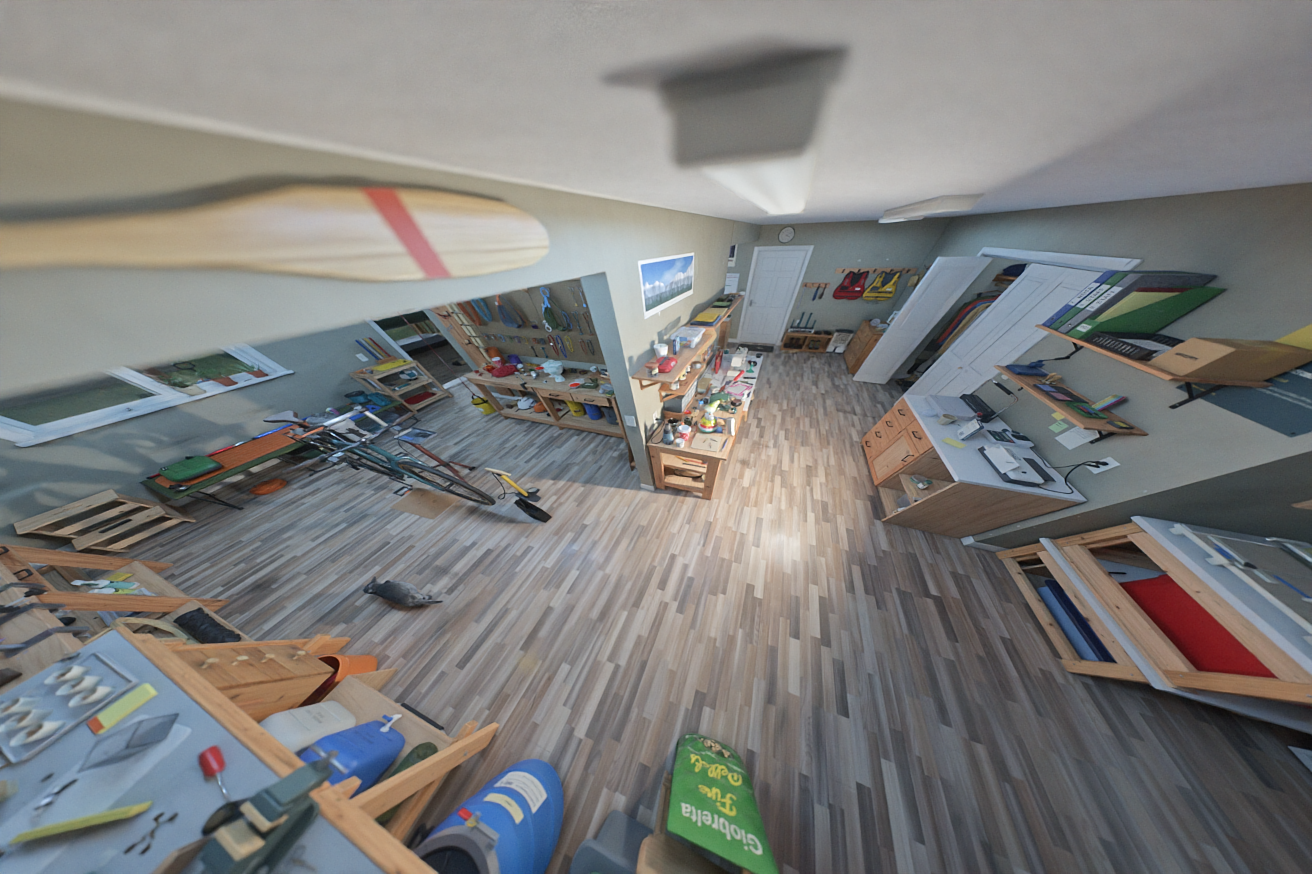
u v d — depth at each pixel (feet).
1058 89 0.875
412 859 2.094
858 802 3.668
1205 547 3.742
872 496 7.858
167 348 0.933
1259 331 3.497
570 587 6.038
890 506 7.205
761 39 0.603
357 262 1.241
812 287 15.022
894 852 3.366
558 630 5.380
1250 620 3.241
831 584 5.936
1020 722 4.215
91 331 0.822
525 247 1.993
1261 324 3.498
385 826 3.134
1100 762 3.882
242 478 9.230
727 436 6.340
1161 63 0.749
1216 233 4.107
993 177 2.457
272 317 1.111
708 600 5.745
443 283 1.634
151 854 1.997
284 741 3.220
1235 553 3.603
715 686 4.649
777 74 0.694
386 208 1.278
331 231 1.147
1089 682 4.559
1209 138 1.476
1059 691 4.482
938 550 6.492
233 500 8.427
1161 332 4.369
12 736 2.504
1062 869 3.248
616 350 4.052
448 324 9.948
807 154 0.800
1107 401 4.564
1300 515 3.582
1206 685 3.438
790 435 10.322
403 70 0.667
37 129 0.702
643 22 0.543
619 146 1.276
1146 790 3.681
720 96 0.744
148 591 5.689
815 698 4.495
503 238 1.825
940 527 6.562
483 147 1.227
